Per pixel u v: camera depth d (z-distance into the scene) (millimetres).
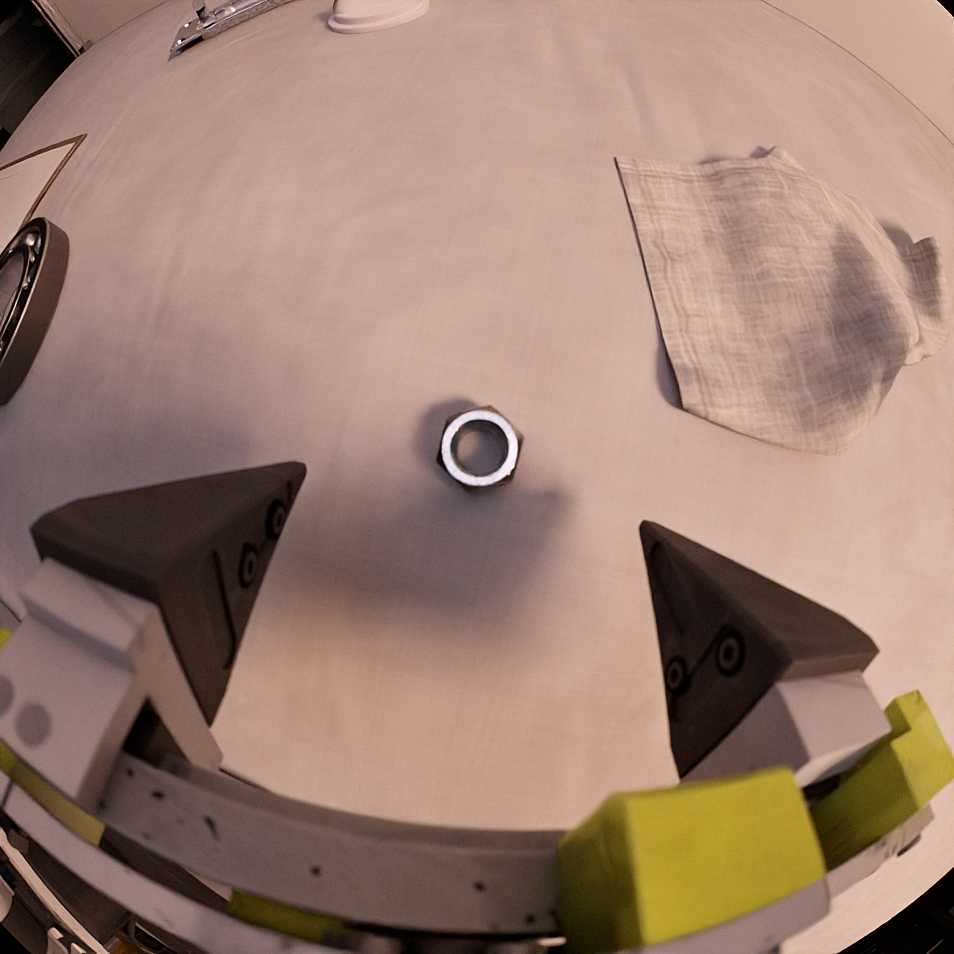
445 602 126
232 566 64
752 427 122
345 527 128
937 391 128
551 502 128
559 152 138
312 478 130
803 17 150
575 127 139
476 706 123
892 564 123
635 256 134
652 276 132
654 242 133
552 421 130
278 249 137
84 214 145
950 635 118
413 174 138
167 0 186
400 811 120
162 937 86
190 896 92
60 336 138
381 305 134
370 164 139
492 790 121
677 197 135
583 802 120
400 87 143
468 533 128
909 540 123
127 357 135
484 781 121
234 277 136
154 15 181
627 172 136
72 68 188
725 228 130
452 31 147
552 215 136
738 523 126
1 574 129
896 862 100
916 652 119
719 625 66
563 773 121
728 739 54
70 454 133
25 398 136
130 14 176
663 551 93
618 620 125
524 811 120
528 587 126
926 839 99
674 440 129
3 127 395
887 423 128
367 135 141
